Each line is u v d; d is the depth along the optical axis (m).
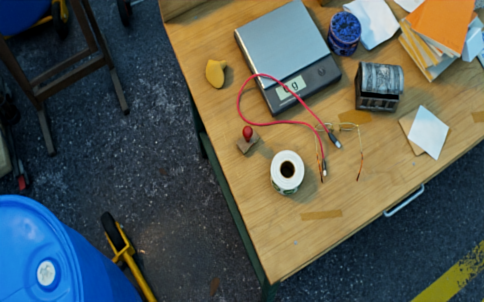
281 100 1.228
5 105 1.939
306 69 1.261
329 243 1.123
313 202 1.161
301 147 1.214
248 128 1.158
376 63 1.195
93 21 1.914
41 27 1.734
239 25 1.355
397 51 1.318
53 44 1.827
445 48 1.168
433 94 1.266
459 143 1.210
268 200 1.165
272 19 1.310
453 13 1.211
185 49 1.328
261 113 1.251
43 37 1.773
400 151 1.205
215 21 1.362
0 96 1.913
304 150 1.211
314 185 1.177
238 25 1.355
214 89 1.280
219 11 1.374
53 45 1.830
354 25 1.279
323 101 1.261
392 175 1.182
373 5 1.366
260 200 1.165
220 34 1.344
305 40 1.283
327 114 1.247
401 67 1.180
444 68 1.264
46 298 1.027
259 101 1.264
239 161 1.203
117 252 1.833
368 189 1.170
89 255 1.210
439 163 1.191
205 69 1.303
